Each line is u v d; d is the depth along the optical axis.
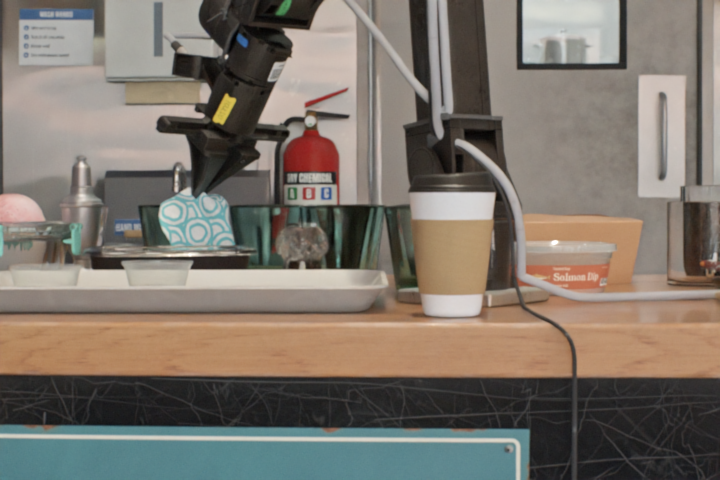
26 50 3.821
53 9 3.814
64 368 1.056
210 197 1.583
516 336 1.039
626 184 3.797
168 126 1.464
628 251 1.476
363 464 1.066
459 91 1.227
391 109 3.823
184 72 1.549
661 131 3.744
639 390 1.055
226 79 1.487
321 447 1.068
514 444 1.060
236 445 1.071
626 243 1.474
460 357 1.041
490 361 1.040
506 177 1.188
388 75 3.821
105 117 3.819
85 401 1.076
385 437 1.065
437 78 1.175
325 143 3.648
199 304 1.124
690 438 1.054
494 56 3.805
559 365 1.037
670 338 1.033
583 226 1.460
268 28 1.500
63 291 1.116
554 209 3.808
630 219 1.490
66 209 1.541
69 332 1.055
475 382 1.061
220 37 1.498
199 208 1.556
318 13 3.782
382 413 1.065
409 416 1.064
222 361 1.050
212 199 1.584
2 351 1.058
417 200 1.081
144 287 1.112
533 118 3.804
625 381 1.055
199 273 1.346
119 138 3.818
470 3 1.243
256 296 1.119
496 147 1.241
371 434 1.065
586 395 1.057
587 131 3.798
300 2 1.442
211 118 1.504
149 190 3.770
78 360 1.056
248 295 1.118
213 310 1.127
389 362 1.044
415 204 1.084
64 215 1.545
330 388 1.067
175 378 1.072
